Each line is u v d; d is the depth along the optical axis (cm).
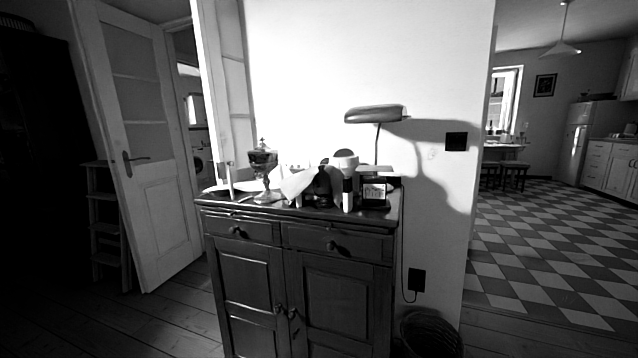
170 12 158.0
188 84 527.1
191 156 208.2
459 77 87.1
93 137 181.4
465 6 81.7
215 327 138.8
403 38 90.7
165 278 181.8
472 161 91.8
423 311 109.3
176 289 173.3
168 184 183.1
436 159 96.3
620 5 251.0
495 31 181.7
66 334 137.9
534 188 384.6
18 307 161.1
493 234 237.4
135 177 158.3
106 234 191.4
